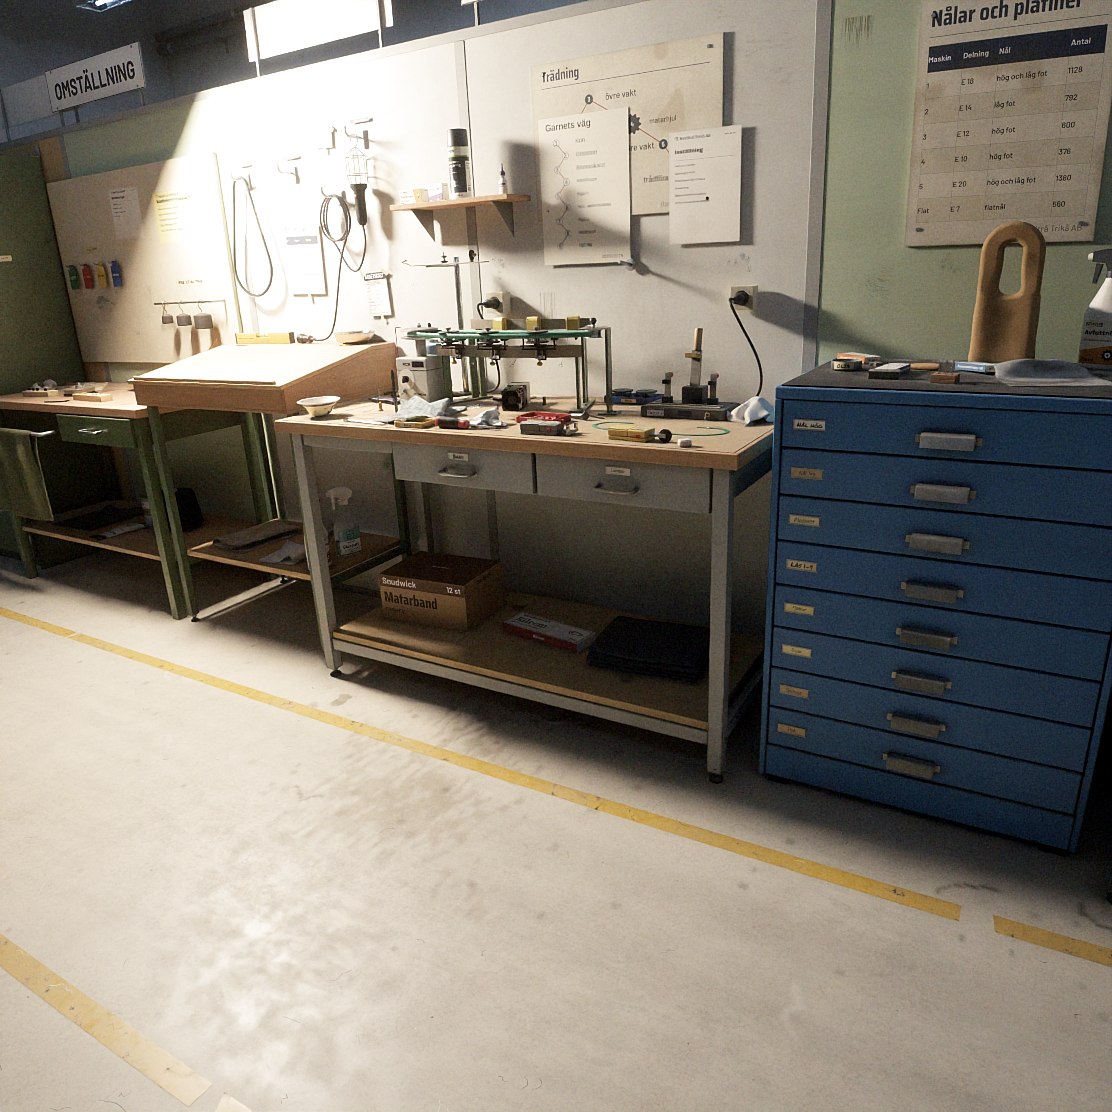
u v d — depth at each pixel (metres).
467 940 1.674
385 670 2.840
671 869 1.846
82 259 3.781
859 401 1.724
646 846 1.924
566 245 2.552
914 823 1.952
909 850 1.864
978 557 1.701
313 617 3.308
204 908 1.786
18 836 2.044
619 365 2.597
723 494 1.884
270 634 3.168
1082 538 1.591
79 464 4.109
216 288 3.382
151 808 2.140
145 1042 1.465
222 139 3.147
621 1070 1.382
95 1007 1.540
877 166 2.064
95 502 4.208
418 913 1.751
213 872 1.897
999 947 1.585
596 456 1.982
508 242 2.661
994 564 1.689
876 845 1.886
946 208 2.009
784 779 2.119
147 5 7.020
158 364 3.760
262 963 1.635
